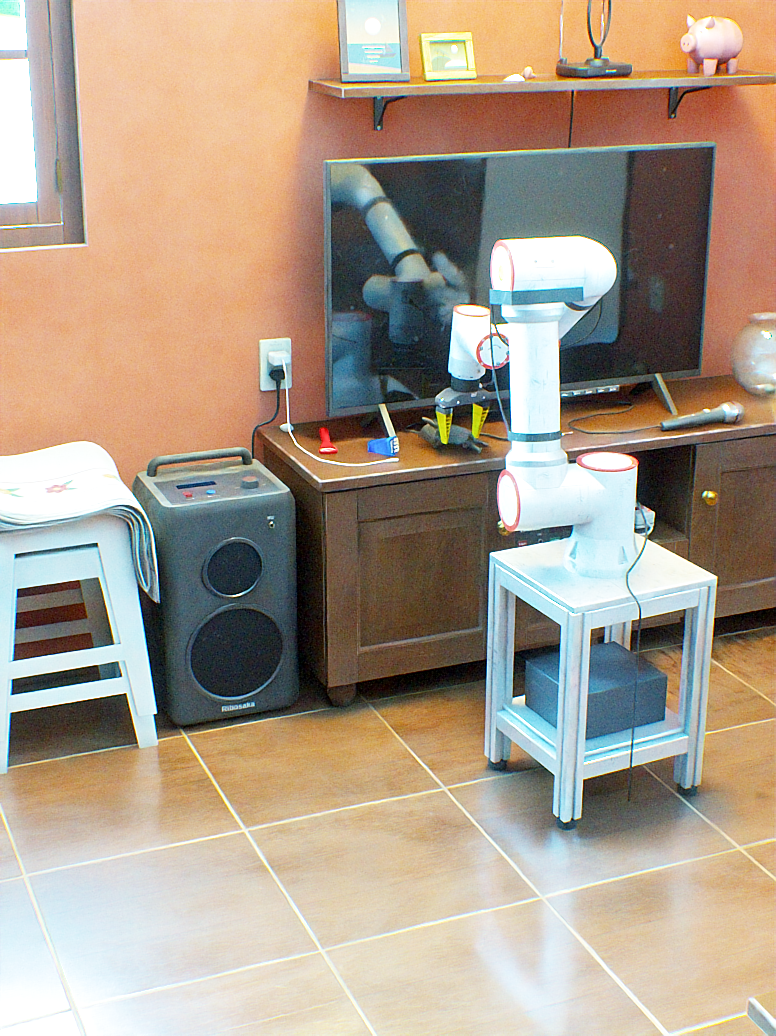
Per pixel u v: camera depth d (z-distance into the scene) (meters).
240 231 3.515
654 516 3.786
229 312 3.565
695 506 3.706
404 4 3.385
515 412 2.950
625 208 3.643
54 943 2.709
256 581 3.384
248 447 3.687
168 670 3.395
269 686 3.481
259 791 3.201
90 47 3.266
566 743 2.996
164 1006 2.549
